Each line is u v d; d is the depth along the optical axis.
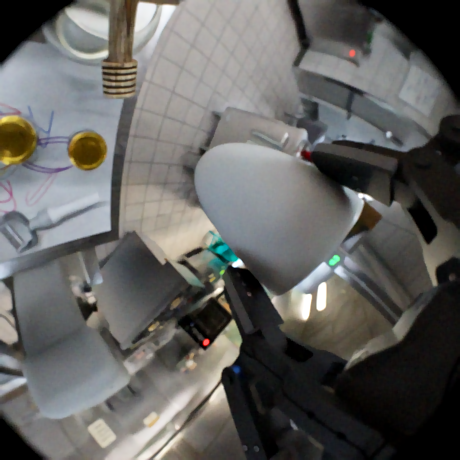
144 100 0.722
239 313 0.061
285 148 0.927
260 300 0.069
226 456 0.596
